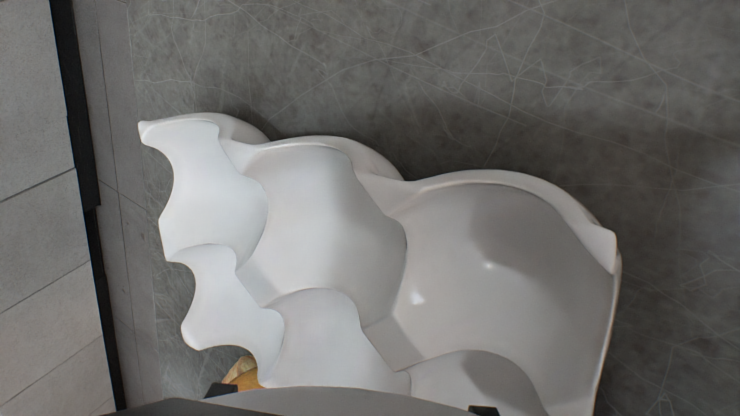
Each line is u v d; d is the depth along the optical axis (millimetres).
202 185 231
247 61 212
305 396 58
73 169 2188
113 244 2463
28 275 2187
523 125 153
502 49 149
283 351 213
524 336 152
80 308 2473
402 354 160
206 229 225
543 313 153
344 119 192
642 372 155
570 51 138
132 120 2002
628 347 155
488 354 182
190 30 227
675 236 137
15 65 1855
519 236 161
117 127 2086
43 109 1994
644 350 153
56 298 2342
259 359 231
